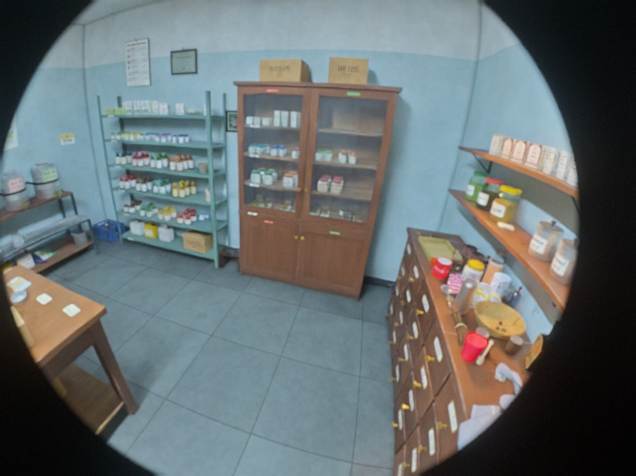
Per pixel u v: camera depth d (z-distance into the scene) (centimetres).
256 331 209.6
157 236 323.1
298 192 226.7
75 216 284.9
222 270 288.8
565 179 71.0
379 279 274.5
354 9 193.1
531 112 109.9
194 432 131.5
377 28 194.0
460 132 204.1
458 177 206.3
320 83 188.4
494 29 145.1
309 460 121.6
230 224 303.8
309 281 257.4
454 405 74.0
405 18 185.2
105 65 275.2
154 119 282.4
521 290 104.7
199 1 222.4
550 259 79.2
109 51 267.2
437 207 231.5
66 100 273.8
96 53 272.8
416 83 201.0
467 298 101.7
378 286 276.1
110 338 187.2
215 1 218.9
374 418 144.9
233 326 213.0
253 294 253.4
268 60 198.3
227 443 127.8
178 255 312.7
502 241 99.2
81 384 132.0
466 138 197.3
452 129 205.2
